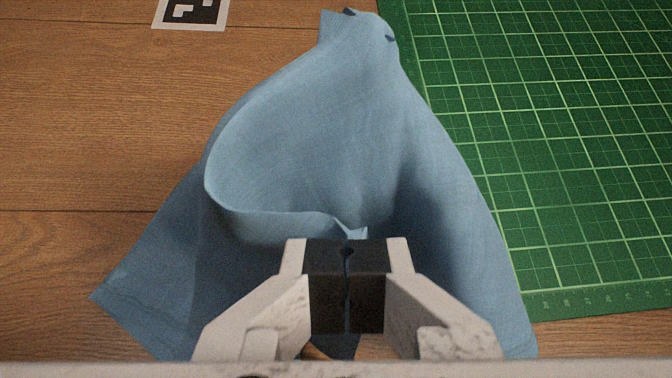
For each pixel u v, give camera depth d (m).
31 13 0.309
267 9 0.327
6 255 0.225
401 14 0.330
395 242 0.100
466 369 0.056
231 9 0.324
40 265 0.223
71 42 0.298
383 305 0.093
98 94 0.278
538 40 0.326
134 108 0.275
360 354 0.213
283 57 0.304
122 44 0.300
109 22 0.310
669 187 0.269
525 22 0.335
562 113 0.293
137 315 0.213
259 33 0.314
